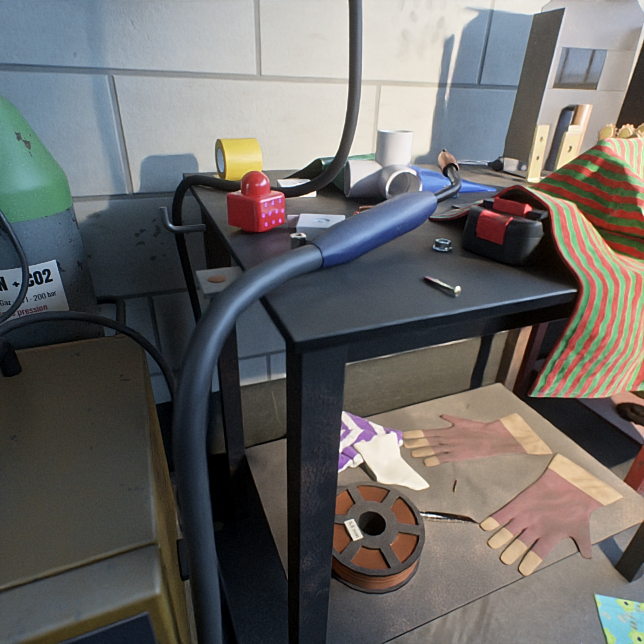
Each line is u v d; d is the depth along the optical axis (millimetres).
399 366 1274
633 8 769
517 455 1035
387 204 402
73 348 598
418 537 783
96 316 557
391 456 1009
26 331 614
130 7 674
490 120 1009
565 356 392
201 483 298
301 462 383
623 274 371
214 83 764
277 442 1048
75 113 709
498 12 898
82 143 731
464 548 820
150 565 334
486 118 1003
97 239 809
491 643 881
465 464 1005
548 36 707
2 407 487
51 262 602
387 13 818
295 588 491
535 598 962
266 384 1117
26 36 644
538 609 942
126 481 403
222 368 875
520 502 909
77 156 737
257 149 673
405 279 361
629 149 476
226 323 283
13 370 536
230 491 1082
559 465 1004
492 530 855
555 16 690
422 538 775
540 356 1522
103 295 860
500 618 924
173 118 765
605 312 368
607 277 366
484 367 1430
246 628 892
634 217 412
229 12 725
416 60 880
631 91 831
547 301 346
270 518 864
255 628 892
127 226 818
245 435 1171
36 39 650
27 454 428
